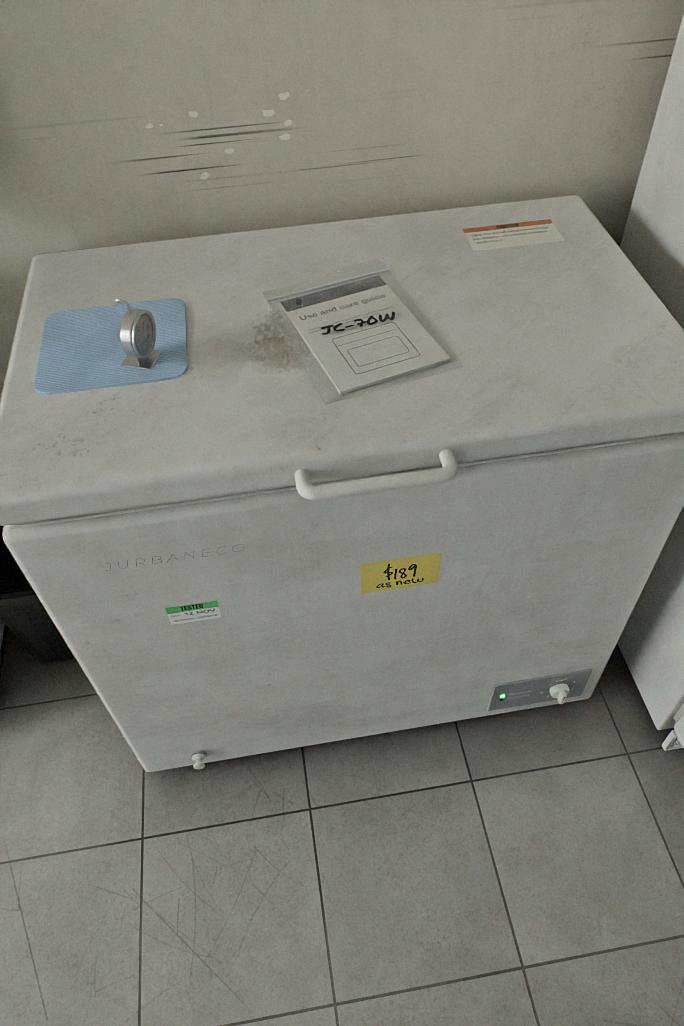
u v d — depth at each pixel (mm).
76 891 1384
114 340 1036
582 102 1248
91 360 1008
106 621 1072
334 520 983
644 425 934
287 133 1209
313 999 1261
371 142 1241
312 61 1135
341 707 1399
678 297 1212
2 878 1403
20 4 1024
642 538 1132
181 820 1462
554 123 1267
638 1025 1224
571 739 1545
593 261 1137
